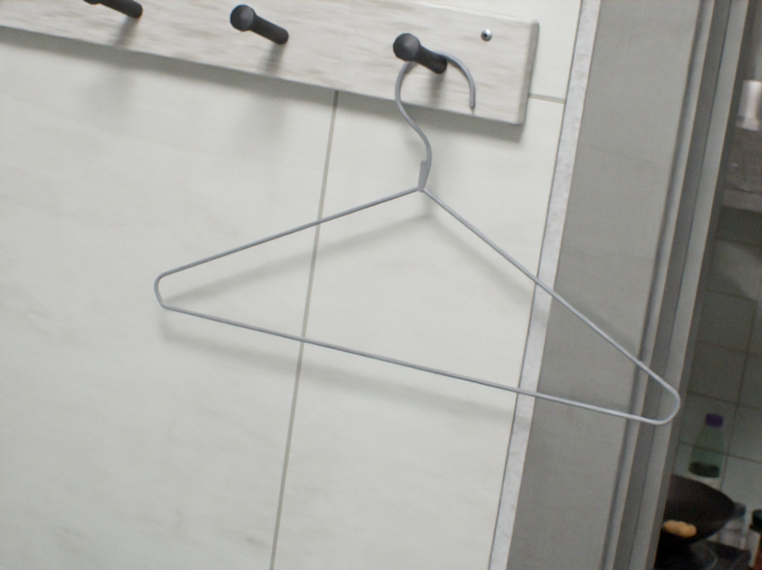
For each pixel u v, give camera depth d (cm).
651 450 120.1
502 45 114.5
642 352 114.9
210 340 128.7
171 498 132.0
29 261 134.8
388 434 123.5
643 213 112.7
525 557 119.3
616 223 113.5
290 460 127.2
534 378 118.8
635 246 113.2
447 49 116.2
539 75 115.4
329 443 125.6
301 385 126.0
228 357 128.3
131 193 130.0
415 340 121.7
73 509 136.1
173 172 128.2
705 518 312.5
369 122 121.0
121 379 132.5
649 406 117.3
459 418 121.1
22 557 138.8
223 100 125.7
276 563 128.8
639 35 111.3
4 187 134.9
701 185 116.2
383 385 123.2
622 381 114.8
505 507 120.9
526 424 119.4
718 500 313.2
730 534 317.6
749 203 279.8
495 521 121.0
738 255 324.4
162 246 129.5
